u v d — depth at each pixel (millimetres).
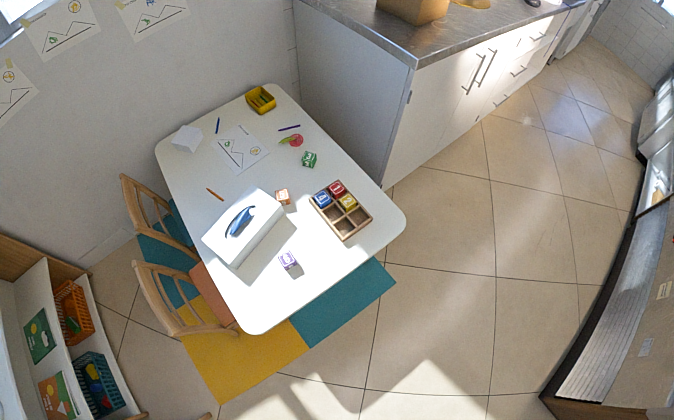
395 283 1241
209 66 959
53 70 551
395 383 1021
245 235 751
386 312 1179
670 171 1385
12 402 343
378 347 1102
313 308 1181
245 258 782
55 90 595
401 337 1123
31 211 761
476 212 1428
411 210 1431
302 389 1007
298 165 951
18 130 562
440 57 698
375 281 1245
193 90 991
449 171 1557
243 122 1048
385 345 1106
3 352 412
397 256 1310
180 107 1006
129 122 887
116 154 935
